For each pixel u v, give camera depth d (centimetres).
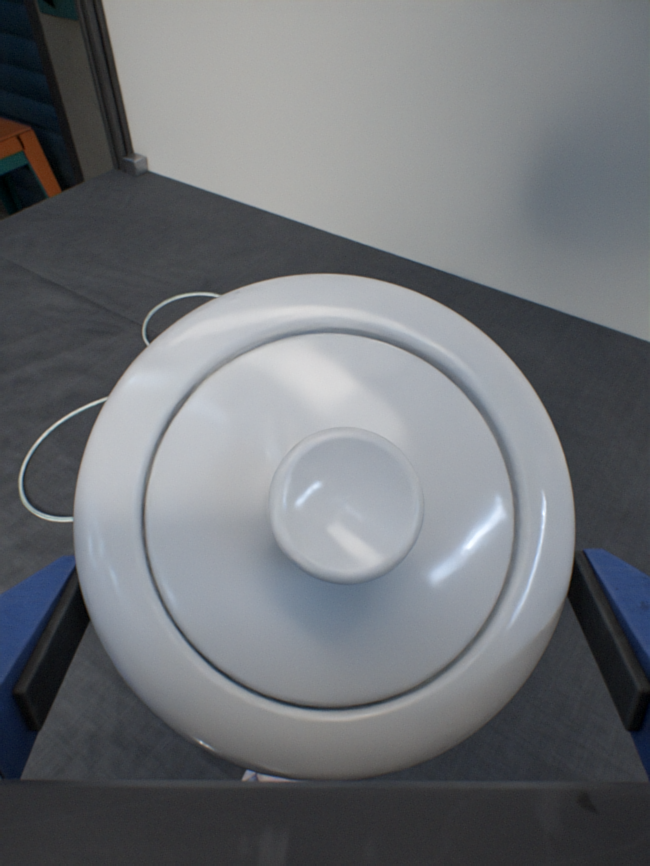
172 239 92.4
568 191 69.7
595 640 10.3
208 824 5.4
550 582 10.3
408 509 8.6
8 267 87.2
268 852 5.1
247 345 10.7
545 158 69.0
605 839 5.1
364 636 9.6
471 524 10.1
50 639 10.0
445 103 71.9
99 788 5.7
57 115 192.7
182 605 9.6
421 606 9.8
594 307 76.0
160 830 5.3
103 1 92.5
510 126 69.2
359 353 10.6
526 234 75.6
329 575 8.3
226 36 83.7
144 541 10.1
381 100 76.2
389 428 10.2
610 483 59.5
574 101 64.0
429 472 10.1
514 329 76.5
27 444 63.5
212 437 10.0
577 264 74.1
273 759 9.6
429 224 82.6
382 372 10.5
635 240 68.6
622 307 74.0
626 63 59.5
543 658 47.5
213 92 90.6
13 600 10.6
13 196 226.1
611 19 58.2
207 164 99.9
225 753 9.6
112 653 9.8
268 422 10.1
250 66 84.3
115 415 10.3
